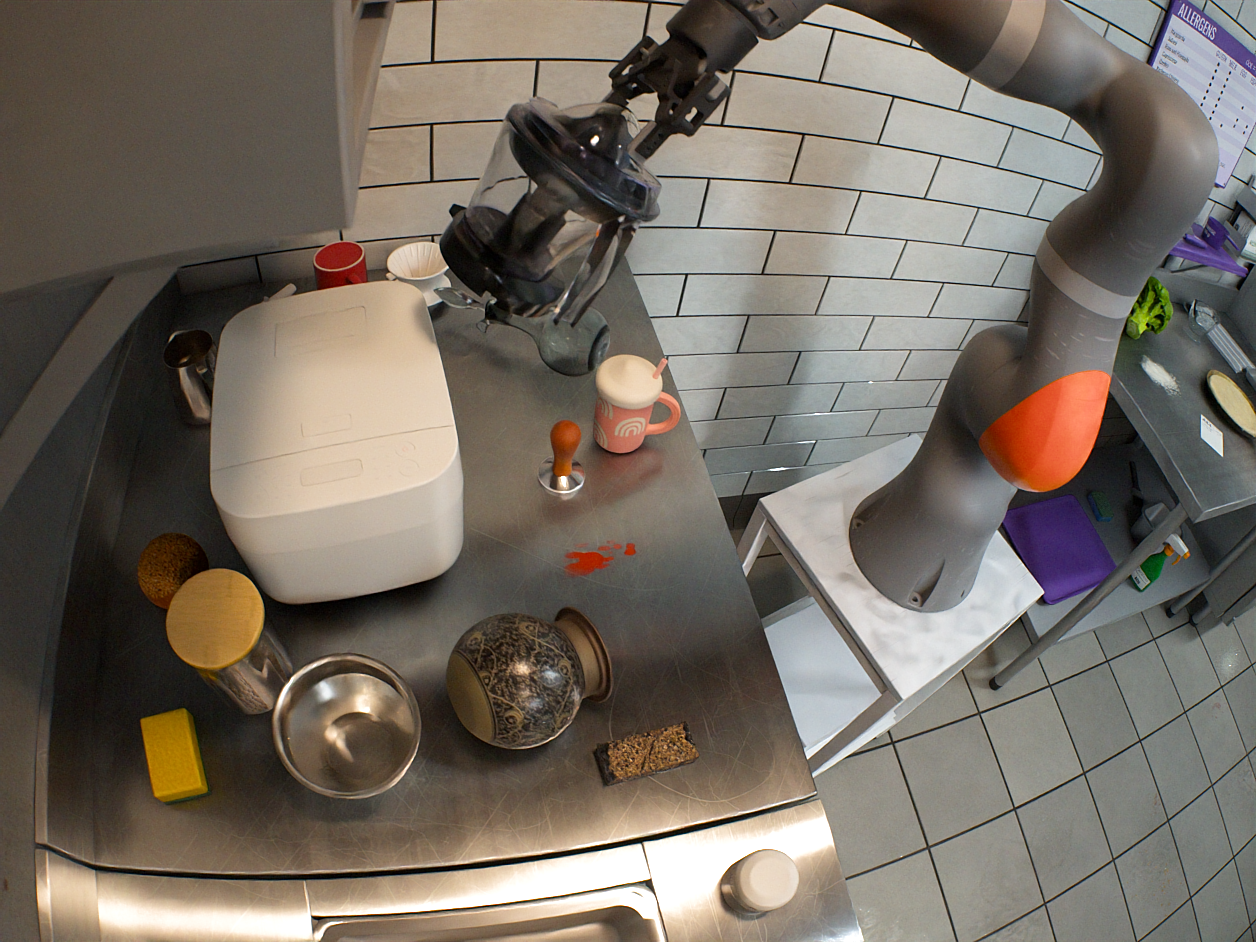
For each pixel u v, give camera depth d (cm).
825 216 124.9
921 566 101.8
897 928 136.1
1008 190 125.6
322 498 60.4
